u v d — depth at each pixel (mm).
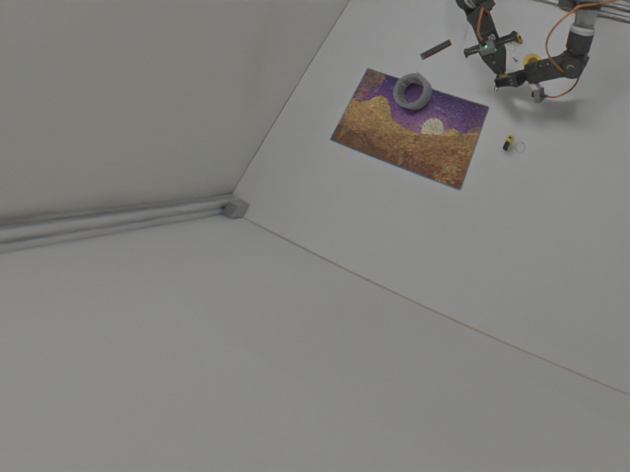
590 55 866
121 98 494
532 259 657
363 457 309
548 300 623
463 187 731
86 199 477
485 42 622
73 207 463
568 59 599
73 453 228
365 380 405
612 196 704
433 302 631
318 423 327
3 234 376
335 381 387
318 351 425
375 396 386
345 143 790
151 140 552
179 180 619
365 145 785
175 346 353
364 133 799
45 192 428
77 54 430
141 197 557
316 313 499
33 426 234
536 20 926
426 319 588
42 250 408
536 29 913
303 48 866
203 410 298
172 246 527
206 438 275
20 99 385
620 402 520
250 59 714
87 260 424
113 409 268
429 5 974
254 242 638
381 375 422
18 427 229
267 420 311
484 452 358
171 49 550
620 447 424
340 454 304
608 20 913
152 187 572
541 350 586
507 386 480
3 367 263
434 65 879
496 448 368
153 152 560
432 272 656
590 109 798
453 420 388
